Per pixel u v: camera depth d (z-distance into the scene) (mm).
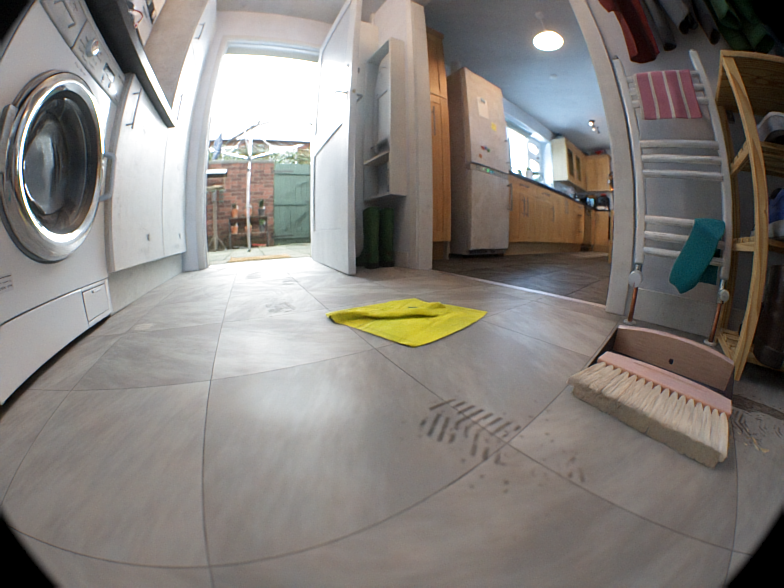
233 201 4261
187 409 248
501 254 2535
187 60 845
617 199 558
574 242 3615
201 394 287
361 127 1685
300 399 314
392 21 1381
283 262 1940
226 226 4272
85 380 212
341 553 113
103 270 468
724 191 225
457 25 1689
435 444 238
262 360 413
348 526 139
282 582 79
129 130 492
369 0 1384
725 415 97
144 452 152
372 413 294
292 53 1733
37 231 151
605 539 80
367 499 169
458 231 2227
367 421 278
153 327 496
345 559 108
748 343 132
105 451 122
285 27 1482
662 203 439
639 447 157
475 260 2035
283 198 4806
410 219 1499
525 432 238
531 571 81
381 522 145
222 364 381
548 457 193
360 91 1619
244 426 244
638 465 135
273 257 2328
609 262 2088
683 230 393
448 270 1483
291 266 1690
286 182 4776
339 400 319
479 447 227
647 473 120
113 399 207
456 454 221
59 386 160
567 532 103
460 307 741
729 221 227
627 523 83
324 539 124
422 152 1397
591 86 2135
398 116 1405
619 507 102
